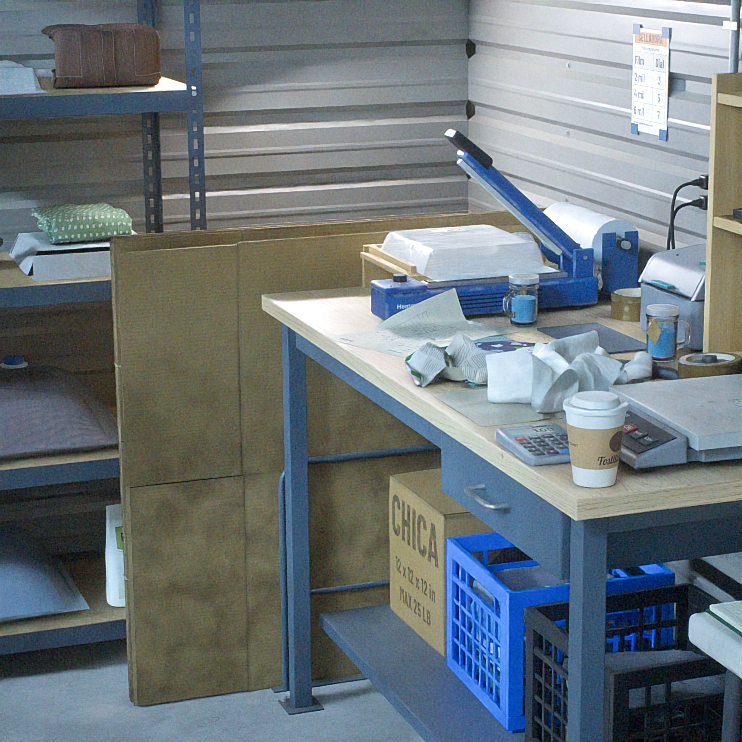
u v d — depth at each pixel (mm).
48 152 4496
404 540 4018
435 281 3700
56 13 4431
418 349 3255
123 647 4479
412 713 3616
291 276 4018
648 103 3918
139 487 4016
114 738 3992
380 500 4214
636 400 2861
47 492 4679
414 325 3652
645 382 3215
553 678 3302
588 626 2695
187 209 4641
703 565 3882
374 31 4700
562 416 3004
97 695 4210
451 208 4873
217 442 4050
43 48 4438
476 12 4725
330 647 4261
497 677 3634
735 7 3534
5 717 4101
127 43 4125
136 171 4577
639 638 3466
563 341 3116
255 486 4104
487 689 3598
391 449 4179
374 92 4735
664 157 3921
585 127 4213
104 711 4126
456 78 4798
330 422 4127
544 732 3364
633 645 3546
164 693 4151
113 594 4384
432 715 3605
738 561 3784
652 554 2780
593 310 3779
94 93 4040
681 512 2705
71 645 4494
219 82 4597
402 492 4006
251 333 4018
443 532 3815
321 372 4092
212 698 4188
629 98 4007
